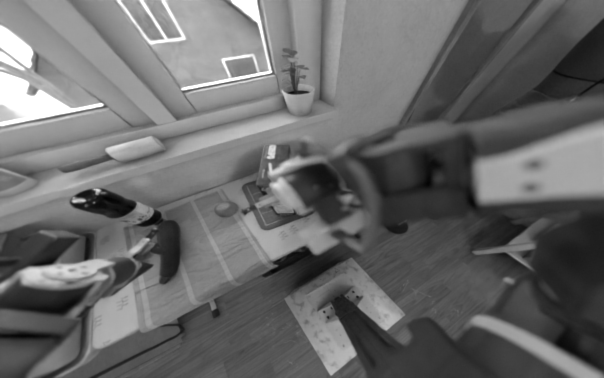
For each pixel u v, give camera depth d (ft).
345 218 0.552
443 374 0.416
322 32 1.513
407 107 2.742
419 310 3.375
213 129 1.732
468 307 3.384
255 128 1.723
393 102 2.456
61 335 0.511
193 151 1.521
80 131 1.375
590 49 1.762
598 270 0.328
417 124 0.467
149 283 1.340
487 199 0.288
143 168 1.433
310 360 2.972
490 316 0.522
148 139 1.393
